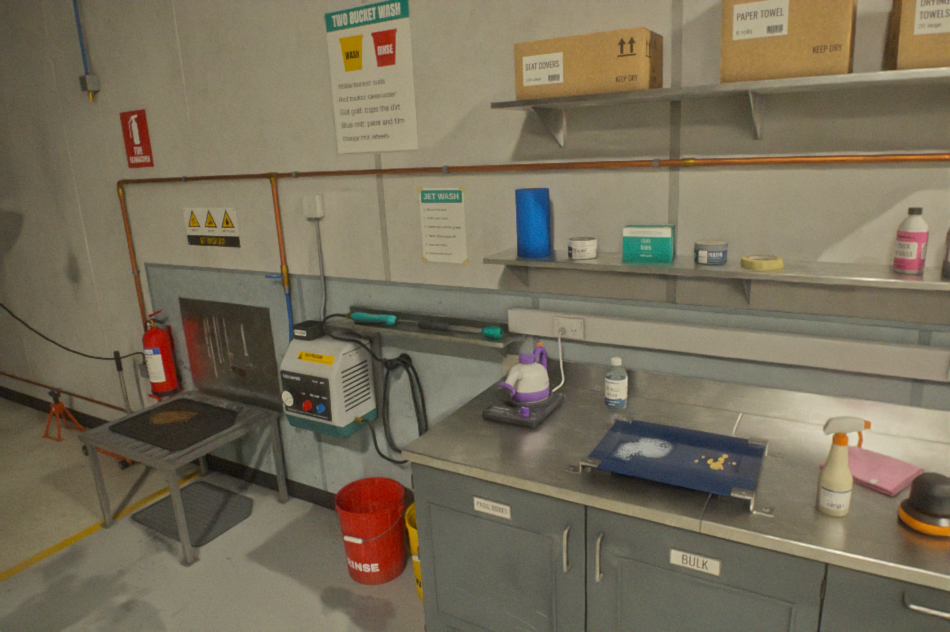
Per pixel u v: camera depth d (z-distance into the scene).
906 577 1.304
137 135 3.354
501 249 2.404
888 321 1.805
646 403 2.200
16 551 3.022
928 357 1.742
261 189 2.978
